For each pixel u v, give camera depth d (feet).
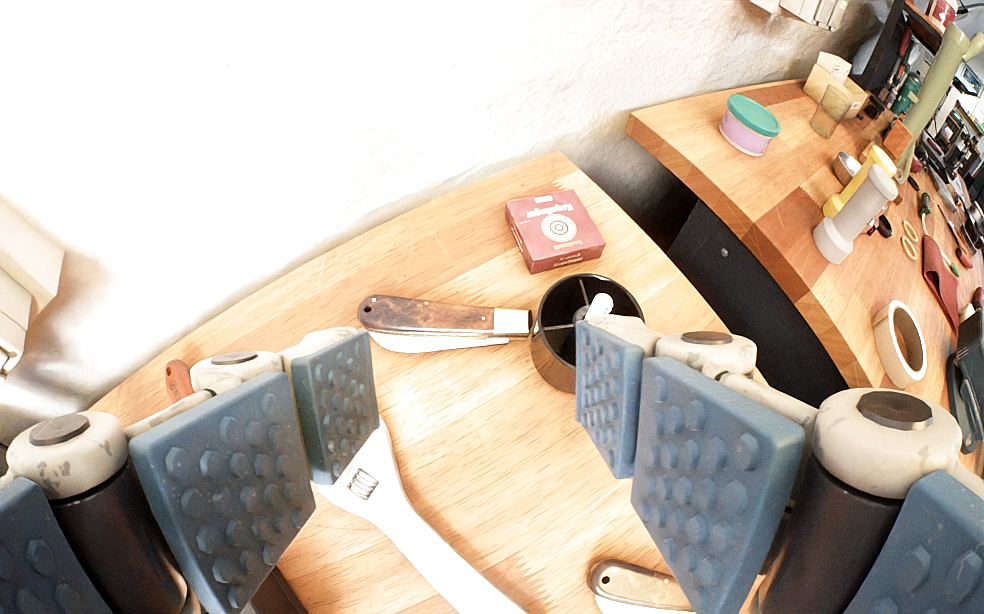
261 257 1.114
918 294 0.833
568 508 0.634
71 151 0.401
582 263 0.874
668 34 1.187
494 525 0.623
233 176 0.809
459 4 0.716
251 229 1.011
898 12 0.627
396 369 0.763
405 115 0.988
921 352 0.645
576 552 0.594
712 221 1.178
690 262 1.387
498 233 0.915
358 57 0.727
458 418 0.717
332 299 0.839
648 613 0.503
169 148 0.607
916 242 0.975
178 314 1.032
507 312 0.767
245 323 0.814
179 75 0.481
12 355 0.323
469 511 0.636
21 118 0.228
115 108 0.425
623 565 0.540
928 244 0.915
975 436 0.432
